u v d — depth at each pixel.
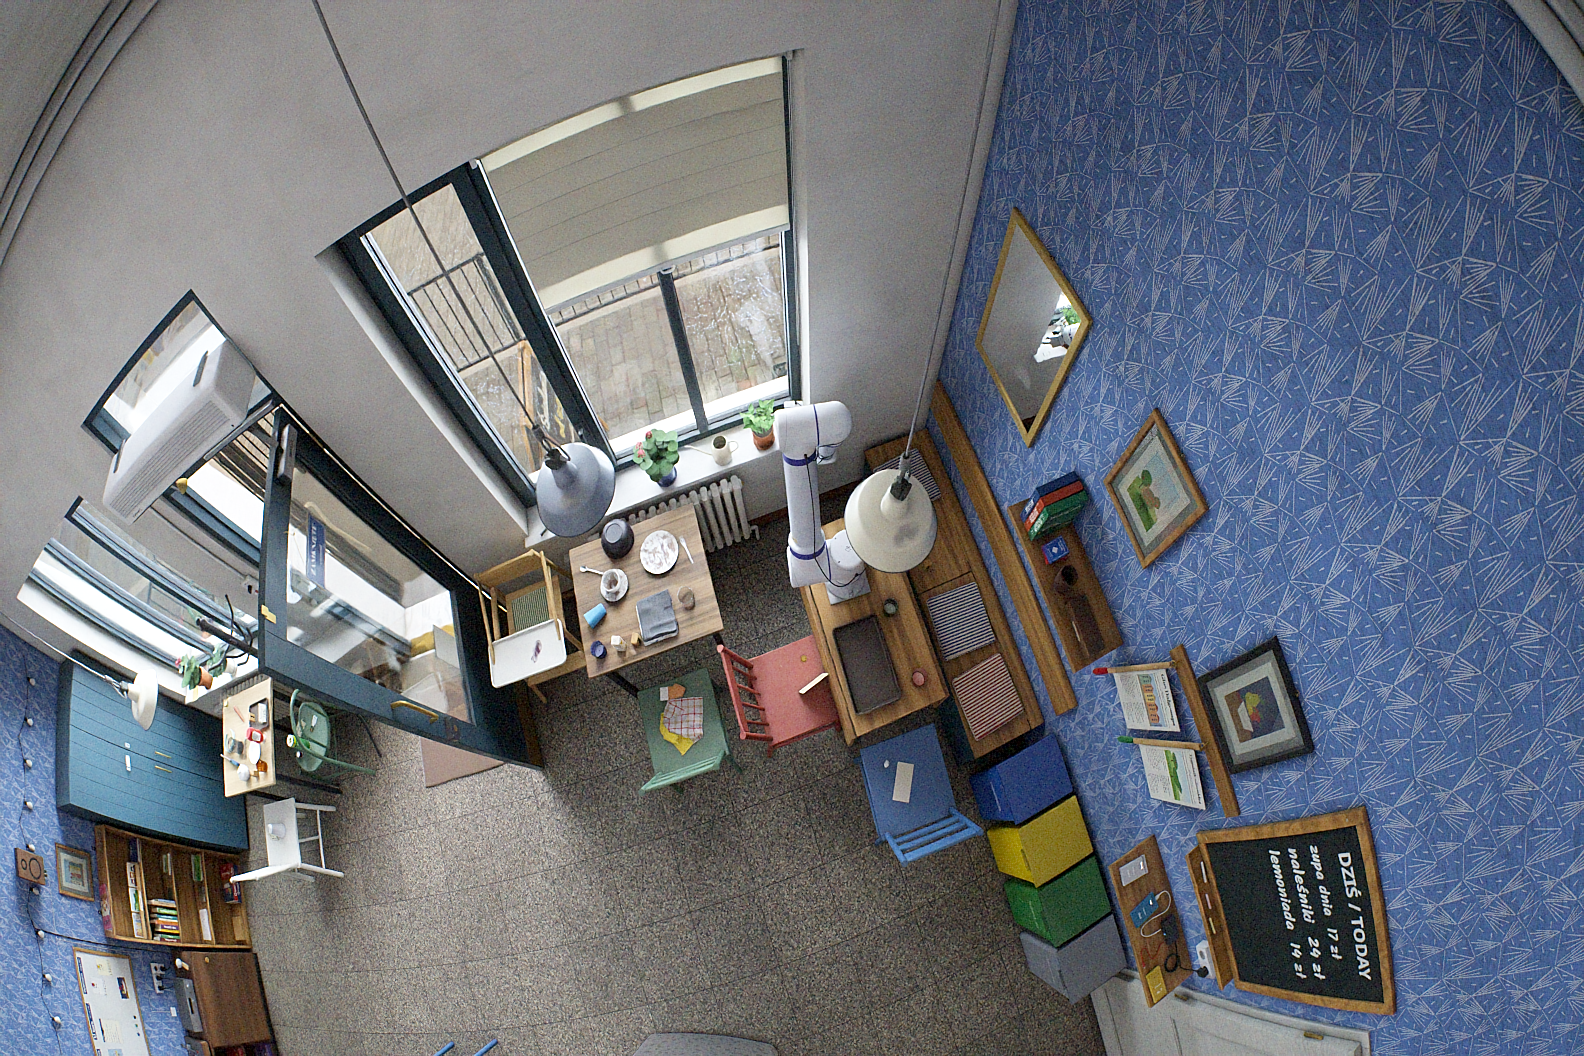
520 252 1.688
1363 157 0.573
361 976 2.477
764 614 3.430
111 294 0.704
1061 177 1.537
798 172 1.823
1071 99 1.350
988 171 1.918
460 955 2.626
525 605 2.850
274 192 0.958
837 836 2.952
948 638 2.846
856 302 2.334
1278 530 1.080
